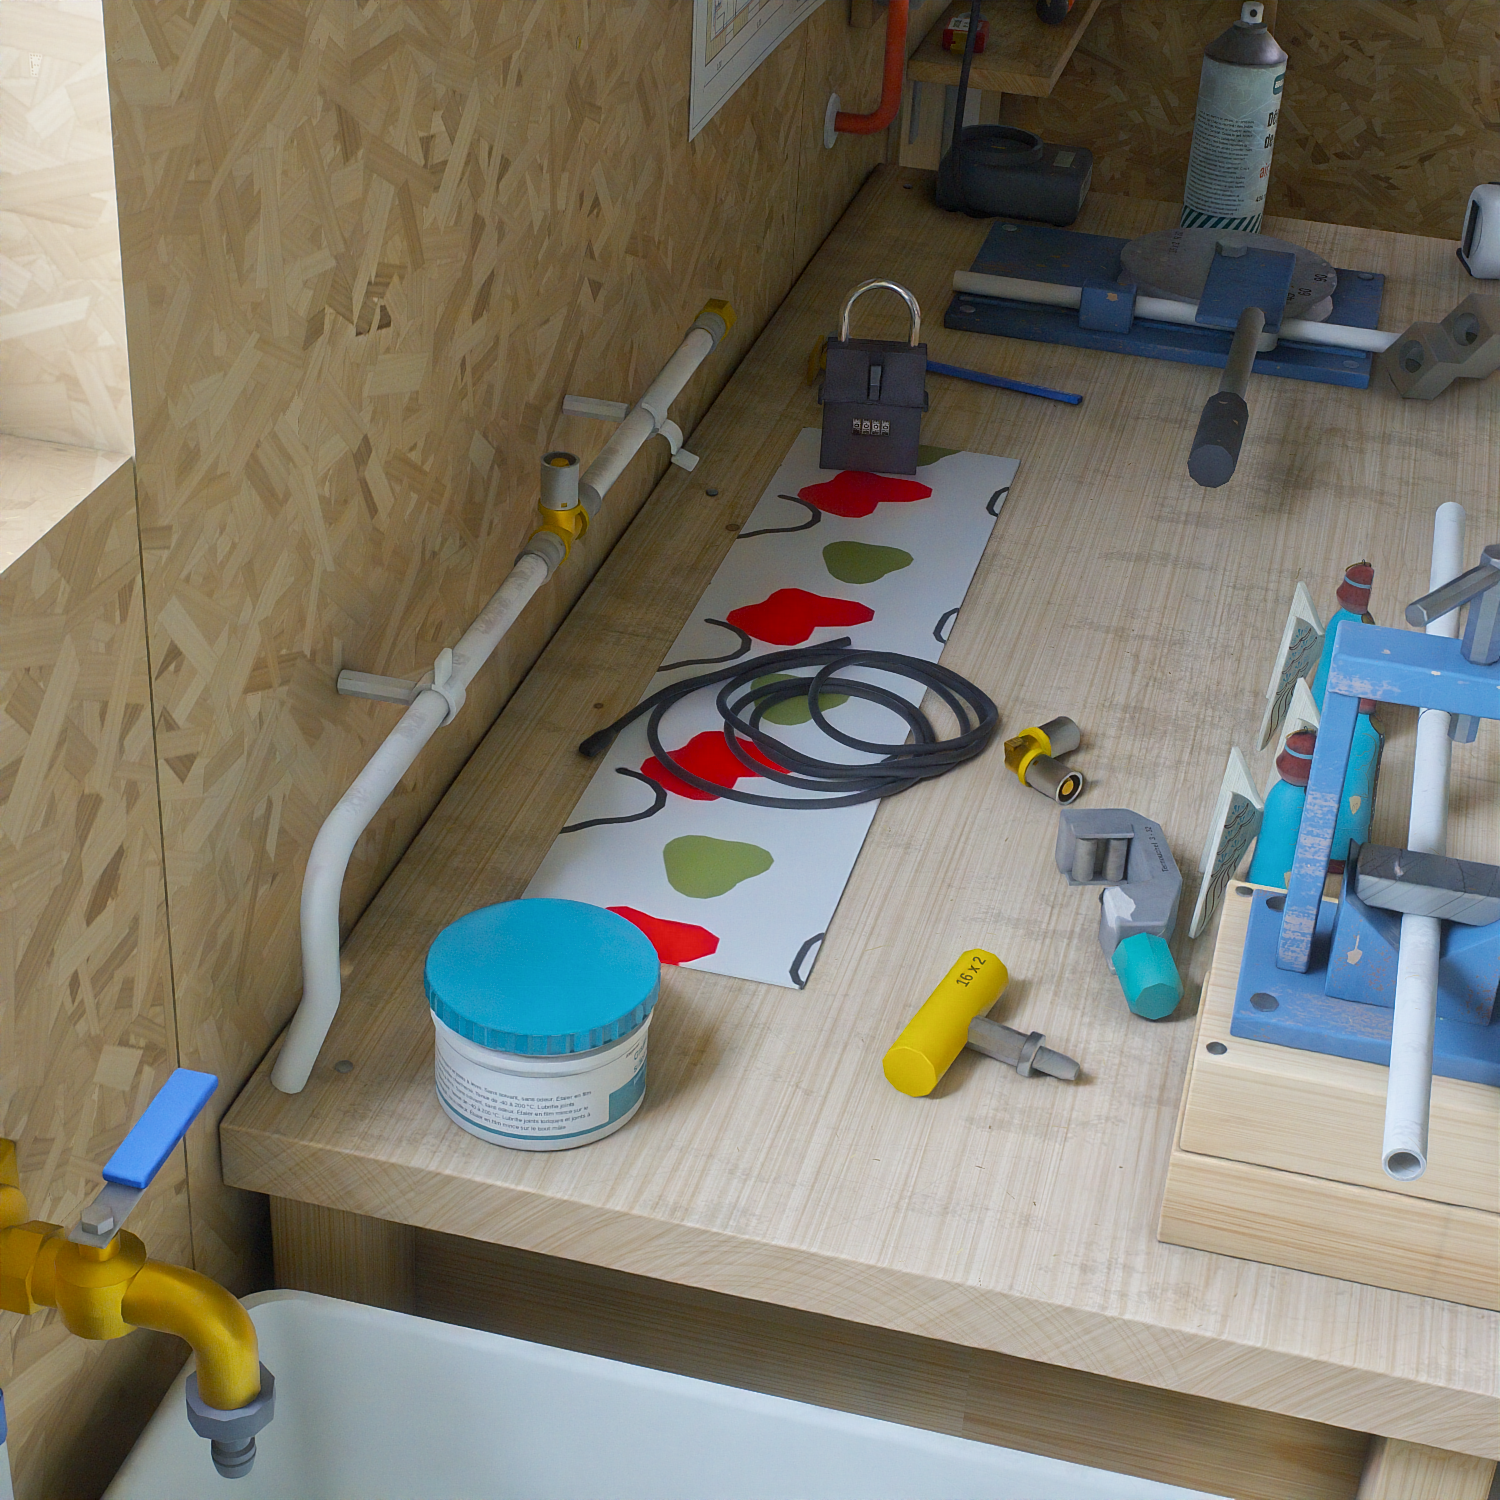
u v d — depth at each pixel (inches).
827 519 68.31
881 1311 45.06
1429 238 89.16
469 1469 45.95
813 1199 45.87
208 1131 46.61
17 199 37.38
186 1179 46.11
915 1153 47.07
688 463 60.05
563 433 60.71
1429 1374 43.03
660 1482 45.01
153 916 42.61
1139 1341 43.98
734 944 52.04
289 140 42.53
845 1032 49.97
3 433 39.39
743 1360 51.32
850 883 54.26
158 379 39.33
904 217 88.15
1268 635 64.41
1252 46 84.35
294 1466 46.89
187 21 38.21
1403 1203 43.72
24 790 37.40
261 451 43.62
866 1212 45.66
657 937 52.11
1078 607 65.12
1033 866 55.16
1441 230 116.05
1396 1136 38.67
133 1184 36.46
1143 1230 45.65
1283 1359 43.42
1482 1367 43.23
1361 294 83.04
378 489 49.38
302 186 43.37
